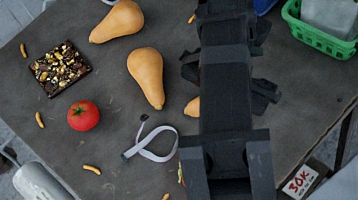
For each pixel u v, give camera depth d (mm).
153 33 1025
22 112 995
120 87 978
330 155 1639
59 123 966
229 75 528
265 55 948
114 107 959
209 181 506
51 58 1035
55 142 948
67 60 1017
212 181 505
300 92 897
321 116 868
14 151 1877
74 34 1064
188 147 462
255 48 756
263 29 778
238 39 568
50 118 976
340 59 909
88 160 916
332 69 906
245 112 486
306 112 877
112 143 923
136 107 949
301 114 877
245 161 503
